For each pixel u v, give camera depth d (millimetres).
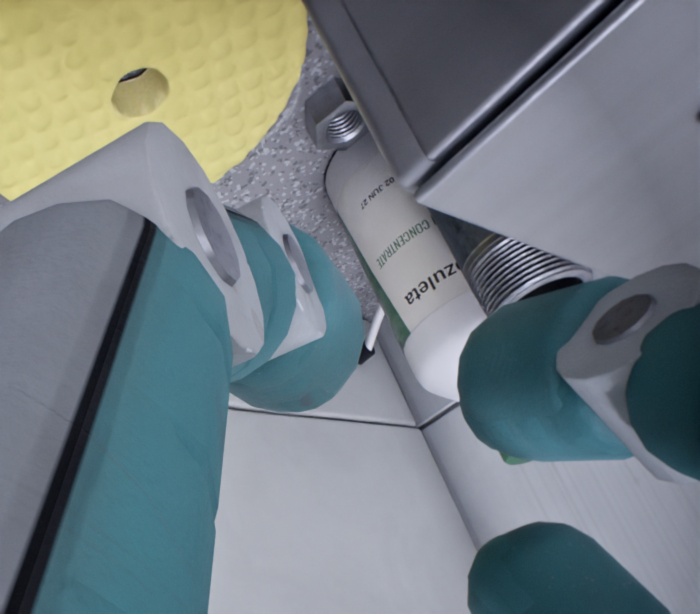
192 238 56
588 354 89
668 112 154
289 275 83
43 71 336
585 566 115
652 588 489
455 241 356
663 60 141
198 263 54
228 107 381
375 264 443
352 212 455
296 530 464
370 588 476
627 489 502
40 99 349
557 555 117
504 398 103
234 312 59
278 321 80
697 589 471
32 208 58
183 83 363
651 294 88
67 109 356
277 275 78
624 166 165
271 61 367
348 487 513
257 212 88
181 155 62
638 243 194
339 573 467
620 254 196
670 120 156
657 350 80
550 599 114
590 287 97
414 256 420
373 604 471
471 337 111
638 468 498
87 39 331
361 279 590
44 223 50
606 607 111
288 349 93
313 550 464
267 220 87
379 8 162
